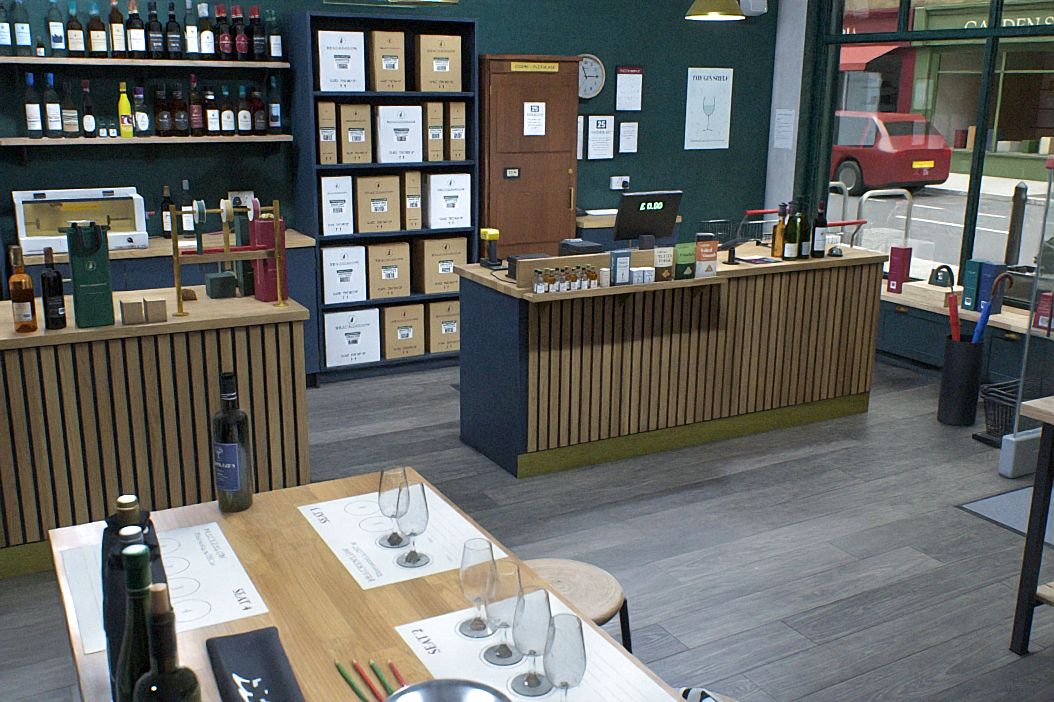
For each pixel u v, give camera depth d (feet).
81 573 6.245
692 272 16.181
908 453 17.172
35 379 12.155
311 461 16.505
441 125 20.767
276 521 7.020
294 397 13.823
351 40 19.457
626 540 13.771
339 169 21.134
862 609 12.020
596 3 23.254
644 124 24.613
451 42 20.503
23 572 12.626
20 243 17.349
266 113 20.293
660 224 16.994
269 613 5.806
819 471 16.322
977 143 21.619
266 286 13.919
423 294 21.463
